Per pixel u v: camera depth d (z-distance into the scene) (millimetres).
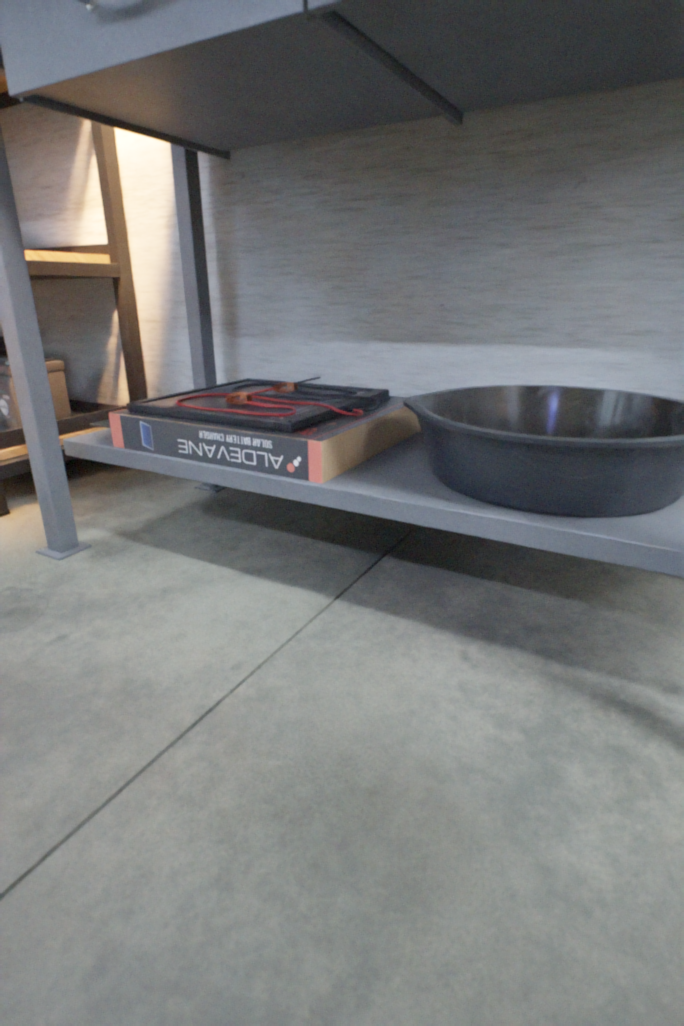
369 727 624
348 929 427
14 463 1234
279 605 869
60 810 527
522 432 967
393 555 1031
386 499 736
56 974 400
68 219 1472
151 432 932
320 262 1156
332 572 970
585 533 623
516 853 483
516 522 657
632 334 922
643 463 625
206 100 773
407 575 958
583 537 624
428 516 713
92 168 1379
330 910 440
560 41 600
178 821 515
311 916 436
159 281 1384
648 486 645
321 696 673
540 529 646
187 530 1147
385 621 825
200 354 1271
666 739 604
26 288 903
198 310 1236
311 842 494
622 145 852
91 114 828
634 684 688
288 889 456
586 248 917
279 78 696
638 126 836
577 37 590
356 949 414
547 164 908
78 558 1030
